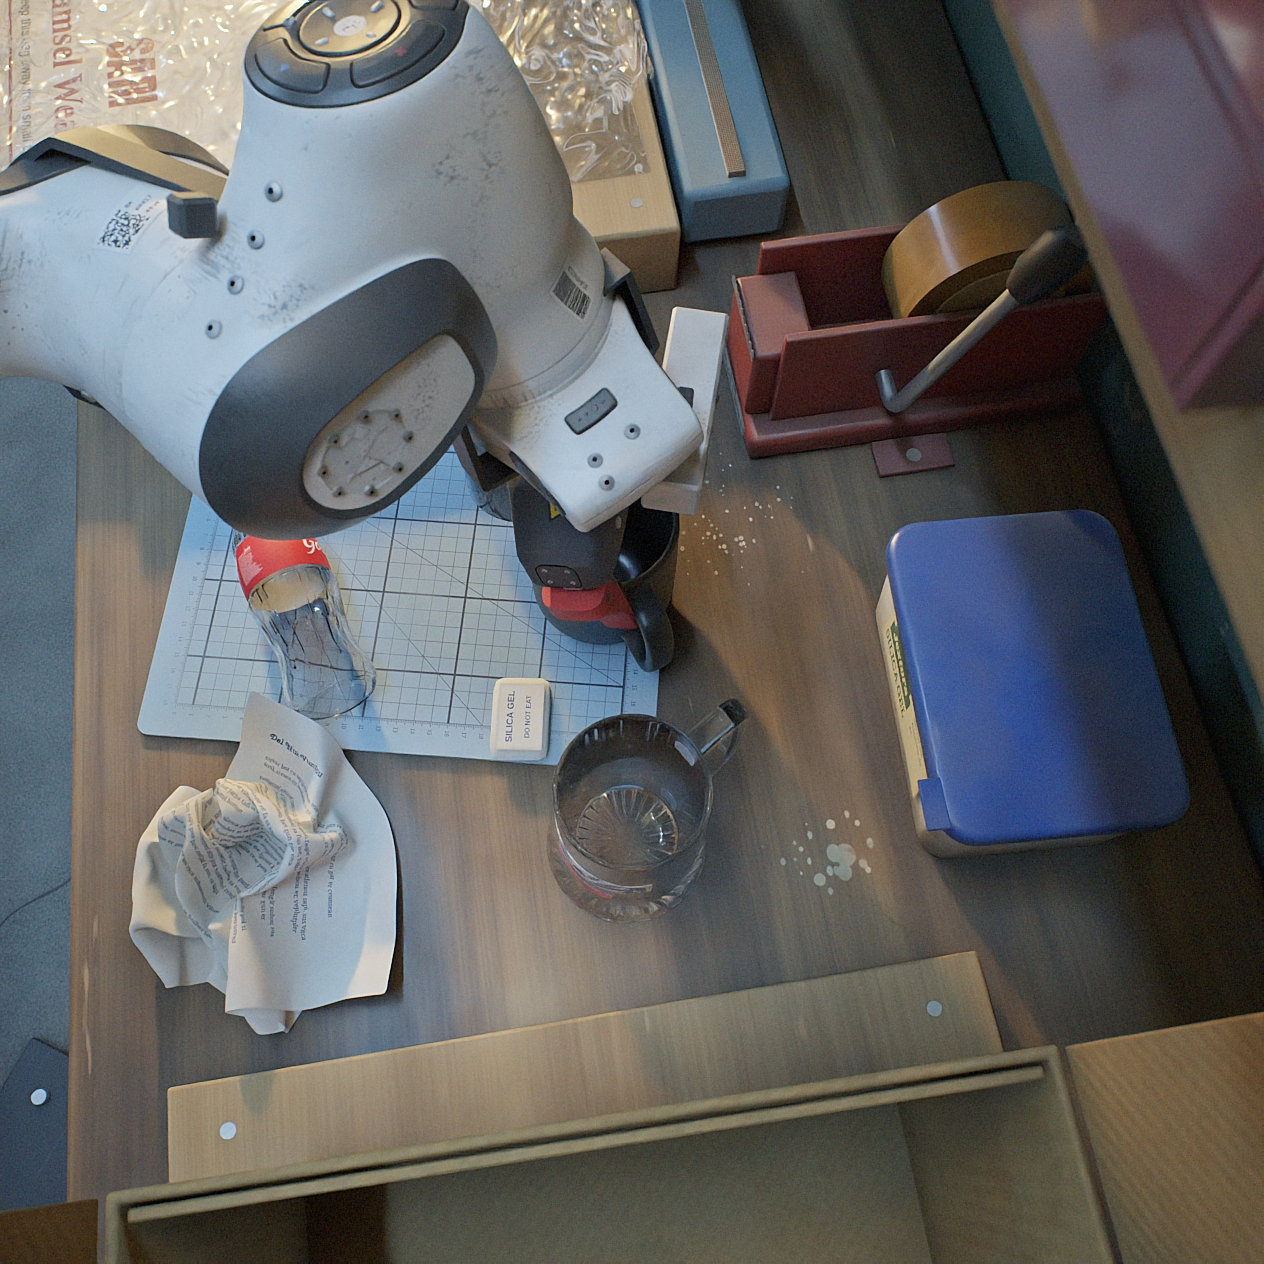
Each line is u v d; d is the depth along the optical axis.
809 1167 0.583
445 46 0.354
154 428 0.388
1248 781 0.676
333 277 0.368
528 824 0.677
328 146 0.351
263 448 0.371
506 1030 0.614
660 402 0.462
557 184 0.411
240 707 0.700
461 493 0.755
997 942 0.653
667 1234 0.572
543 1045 0.609
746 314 0.710
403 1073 0.604
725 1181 0.581
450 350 0.394
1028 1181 0.417
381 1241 0.571
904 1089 0.379
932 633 0.630
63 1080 1.399
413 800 0.682
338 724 0.696
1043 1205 0.405
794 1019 0.614
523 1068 0.605
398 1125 0.595
